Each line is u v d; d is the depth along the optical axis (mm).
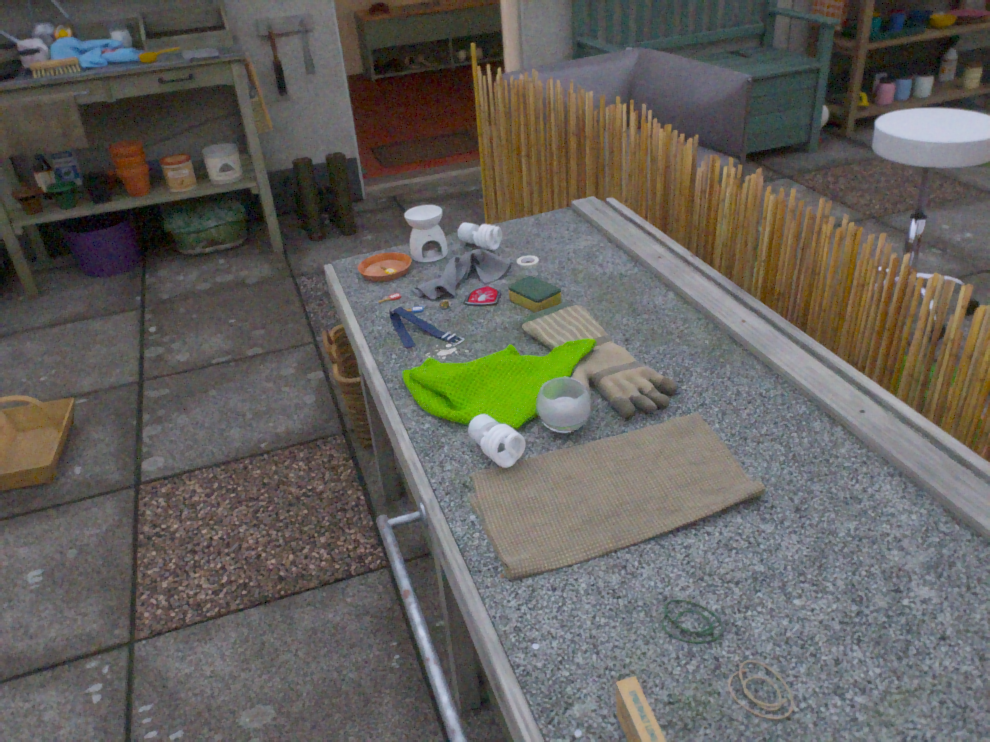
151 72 3258
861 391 1321
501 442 1267
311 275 3540
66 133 3198
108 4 3512
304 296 3373
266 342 3068
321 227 3835
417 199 4226
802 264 1611
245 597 2006
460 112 5553
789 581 1014
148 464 2485
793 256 1630
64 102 3143
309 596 1995
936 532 1058
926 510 1092
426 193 4291
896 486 1134
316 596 1993
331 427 2581
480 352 1534
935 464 1138
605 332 1515
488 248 1894
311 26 3788
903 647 922
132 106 3725
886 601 976
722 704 885
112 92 3248
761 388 1354
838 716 861
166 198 3501
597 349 1454
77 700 1792
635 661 940
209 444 2550
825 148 4432
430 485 1230
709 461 1210
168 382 2877
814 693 885
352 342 1687
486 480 1224
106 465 2498
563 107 2403
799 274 1626
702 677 914
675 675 920
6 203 3751
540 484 1204
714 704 885
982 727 837
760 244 1734
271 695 1766
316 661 1832
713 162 1860
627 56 3423
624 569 1056
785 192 3949
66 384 2916
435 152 4834
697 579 1031
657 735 797
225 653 1869
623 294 1668
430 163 4695
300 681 1791
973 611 954
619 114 2199
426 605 1946
